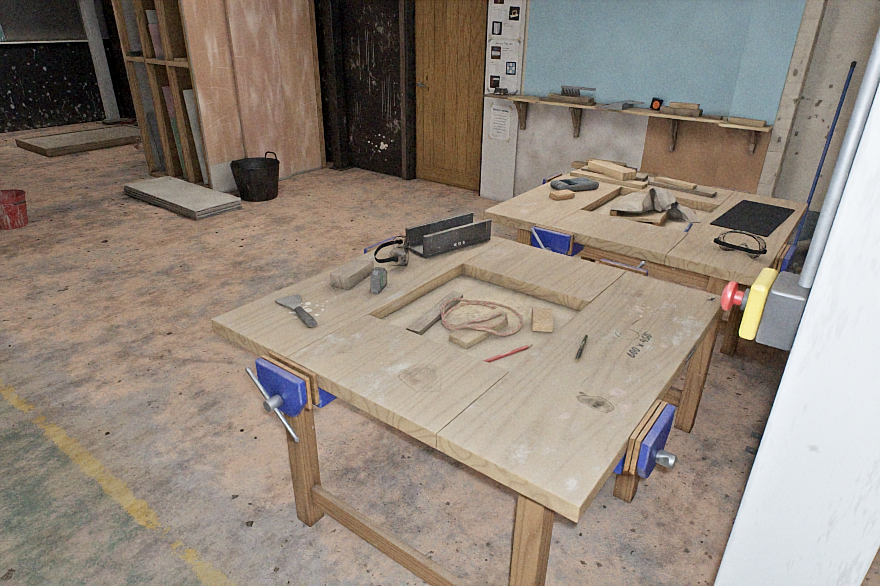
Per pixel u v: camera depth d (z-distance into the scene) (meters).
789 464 0.716
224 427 2.551
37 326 3.318
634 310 1.793
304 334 1.633
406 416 1.312
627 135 4.680
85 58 8.725
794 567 0.760
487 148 5.494
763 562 0.785
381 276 1.862
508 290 2.014
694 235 2.412
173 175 6.056
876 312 0.604
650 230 2.458
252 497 2.191
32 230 4.707
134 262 4.159
